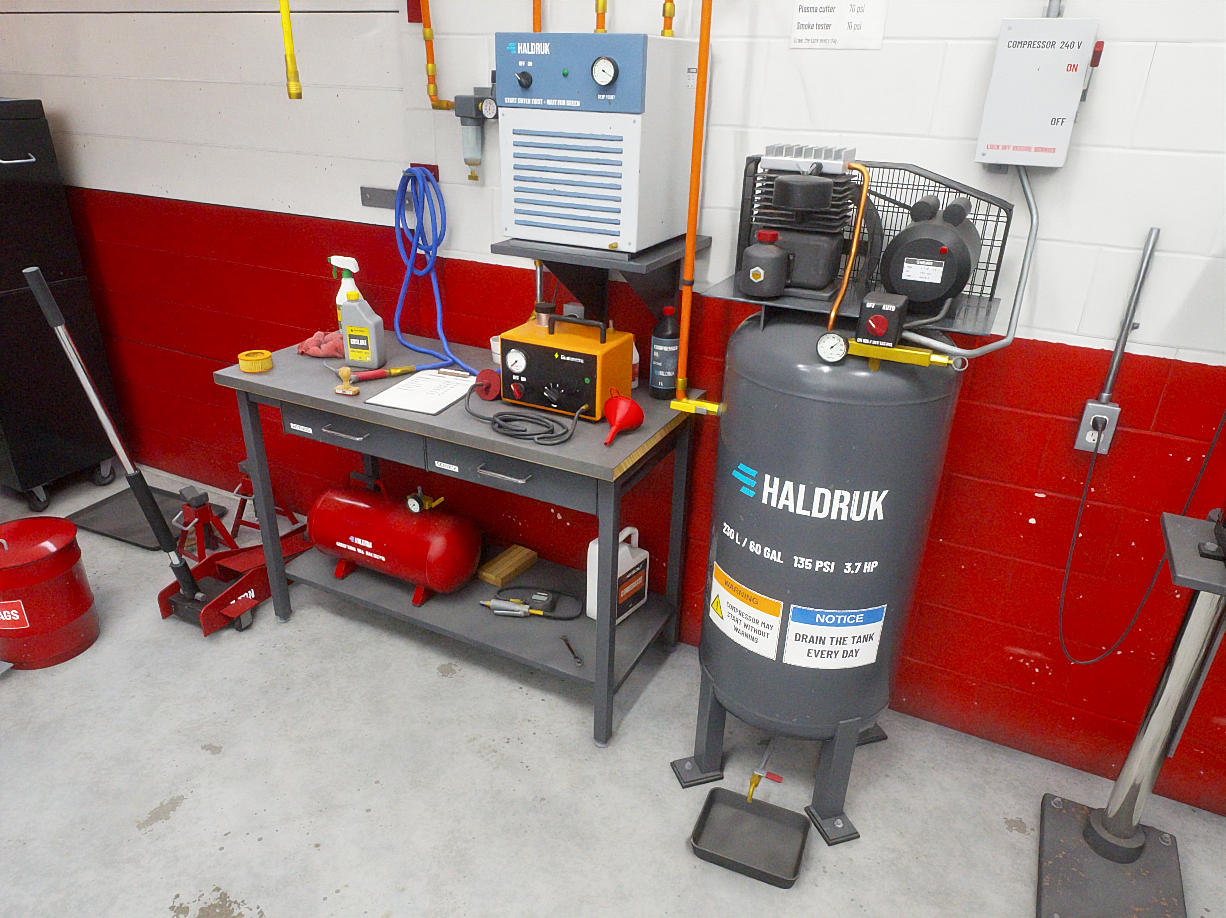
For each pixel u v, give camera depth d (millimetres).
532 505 2869
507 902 1909
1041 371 1988
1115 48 1700
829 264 1750
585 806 2164
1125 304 1859
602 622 2171
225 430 3528
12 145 3049
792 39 1961
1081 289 1887
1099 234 1832
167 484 3736
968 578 2261
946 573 2284
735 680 2032
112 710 2437
